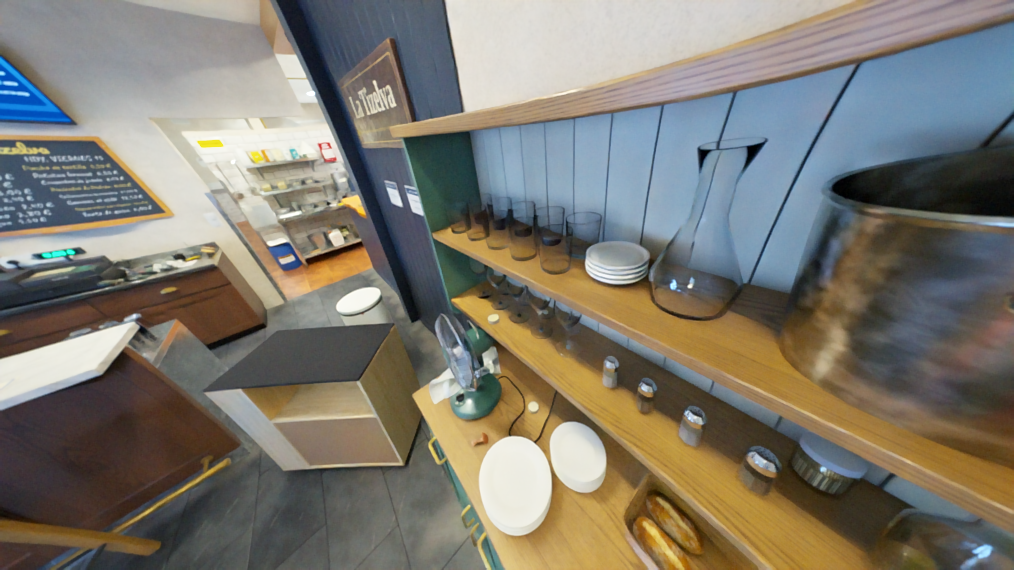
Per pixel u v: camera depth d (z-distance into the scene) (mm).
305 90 6735
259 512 1757
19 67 2591
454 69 913
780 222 428
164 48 2841
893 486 485
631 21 509
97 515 1747
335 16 1481
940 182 318
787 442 543
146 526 1853
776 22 401
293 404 1670
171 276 2804
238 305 3152
